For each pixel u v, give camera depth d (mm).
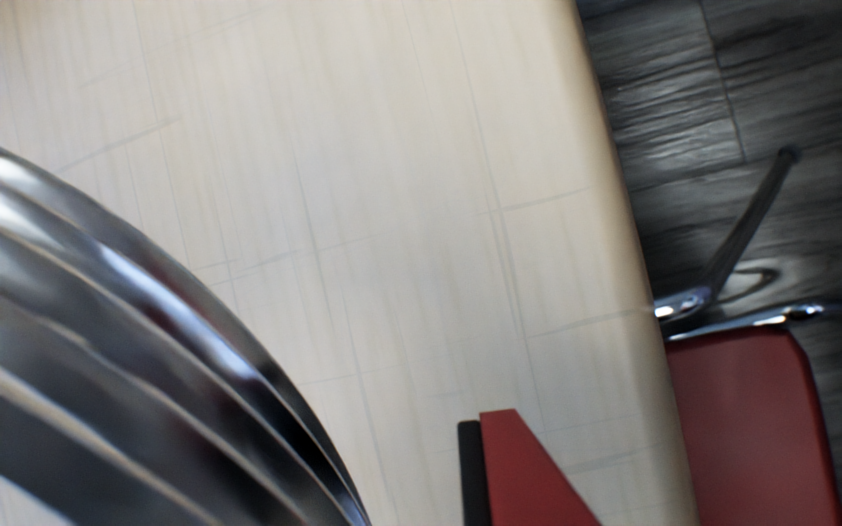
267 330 169
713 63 835
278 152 166
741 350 419
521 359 154
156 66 172
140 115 174
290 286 167
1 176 70
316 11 161
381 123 159
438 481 161
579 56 150
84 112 178
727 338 421
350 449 165
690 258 856
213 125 169
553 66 149
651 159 861
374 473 164
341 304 164
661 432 149
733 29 826
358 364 164
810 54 805
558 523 54
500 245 154
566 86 149
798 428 414
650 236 866
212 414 59
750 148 830
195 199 172
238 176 168
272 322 168
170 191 173
